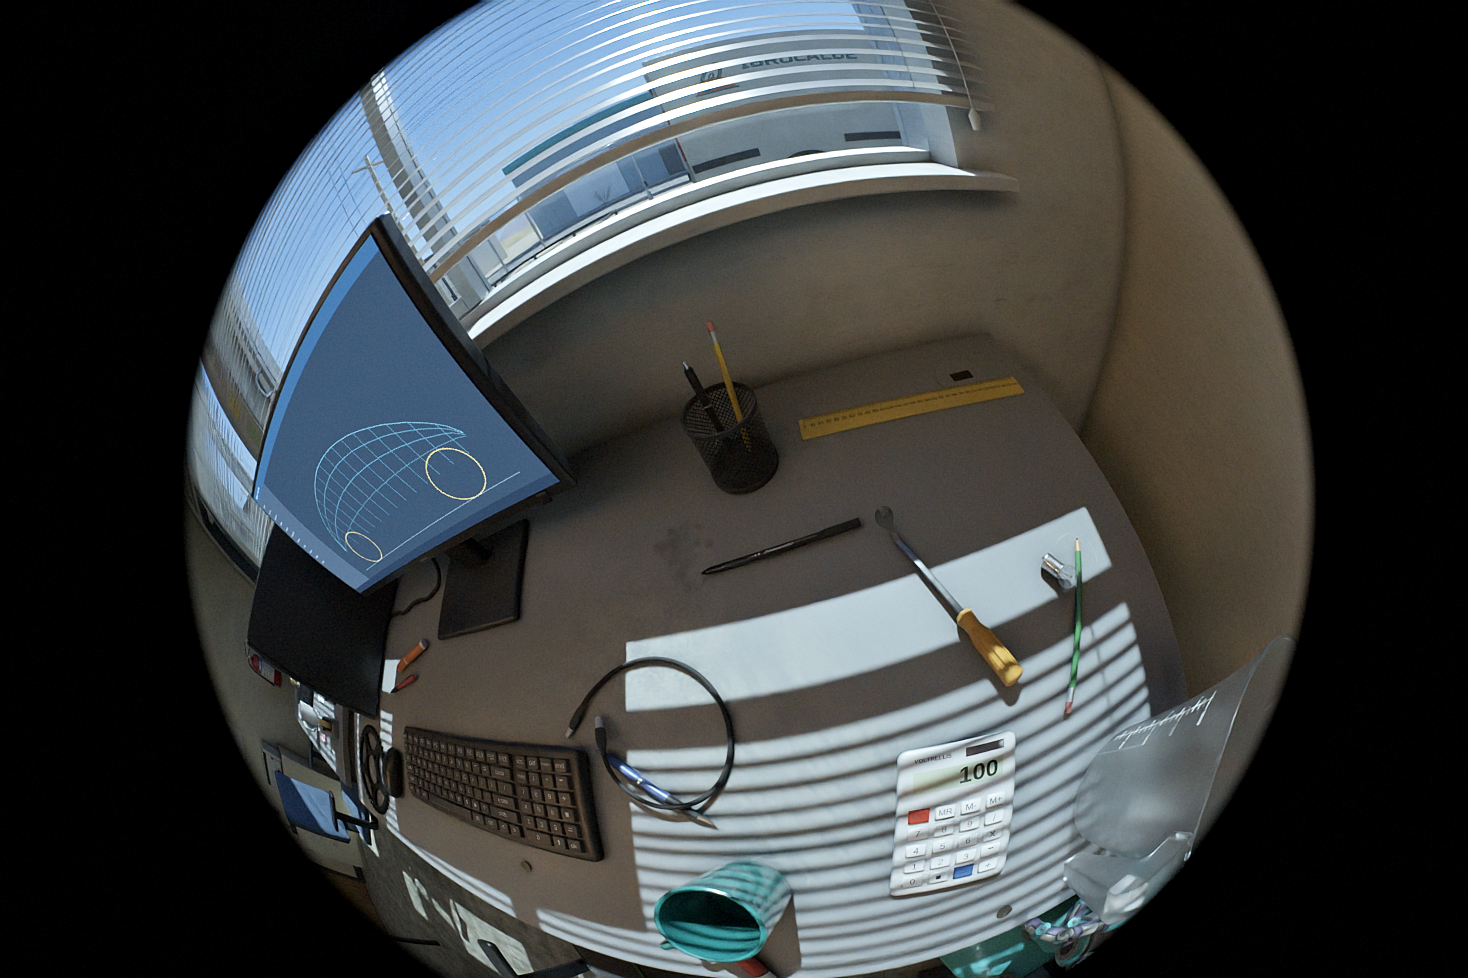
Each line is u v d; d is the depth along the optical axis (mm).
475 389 259
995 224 355
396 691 428
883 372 501
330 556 338
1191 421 312
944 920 131
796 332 500
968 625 283
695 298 442
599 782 299
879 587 345
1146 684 178
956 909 136
